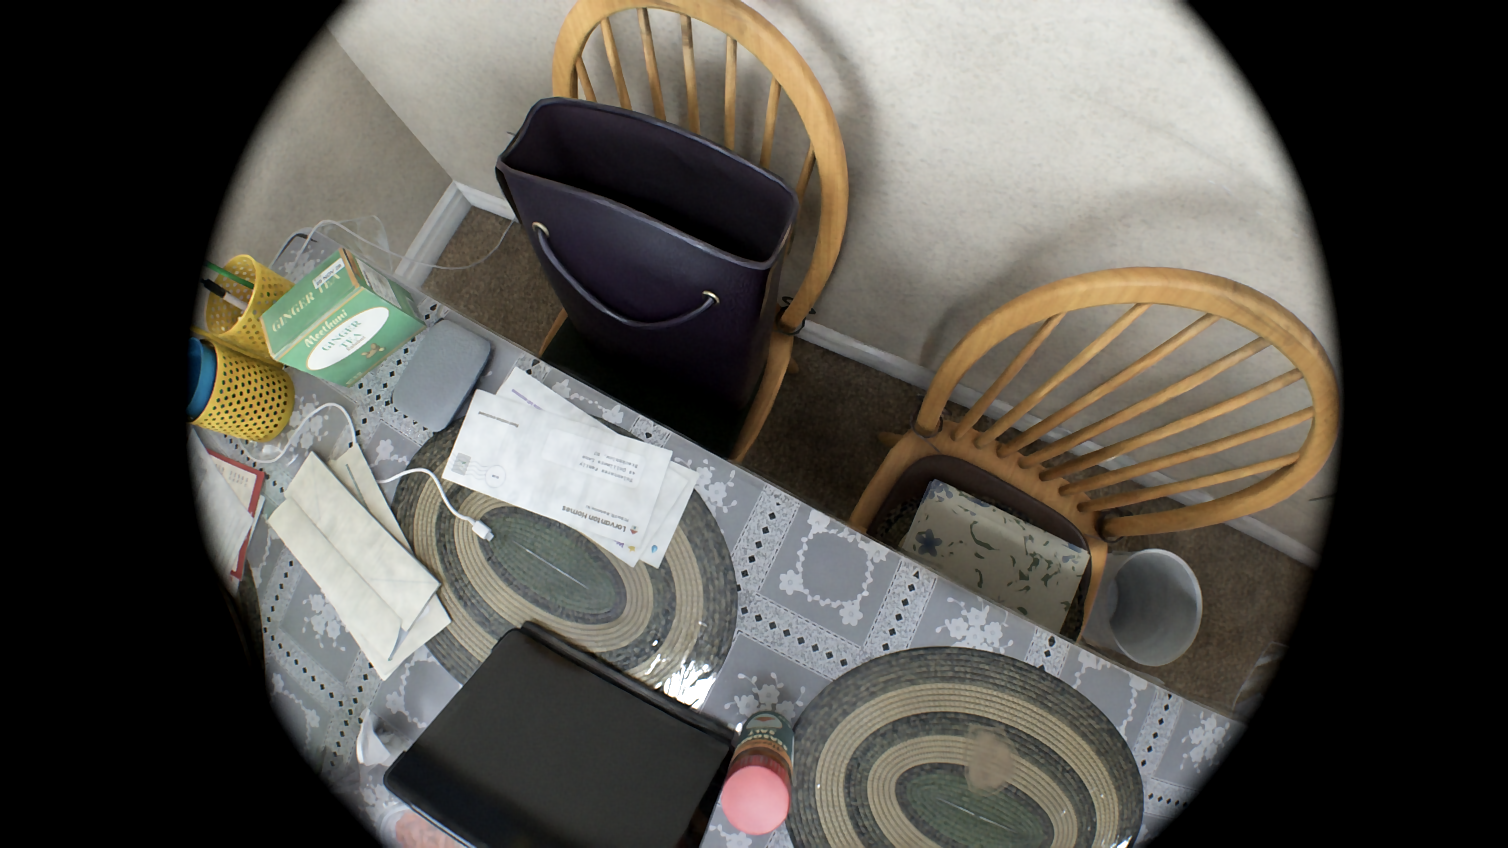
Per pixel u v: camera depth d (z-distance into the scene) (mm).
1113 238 611
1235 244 517
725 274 533
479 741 388
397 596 501
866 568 516
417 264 1389
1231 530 1240
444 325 558
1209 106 396
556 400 554
